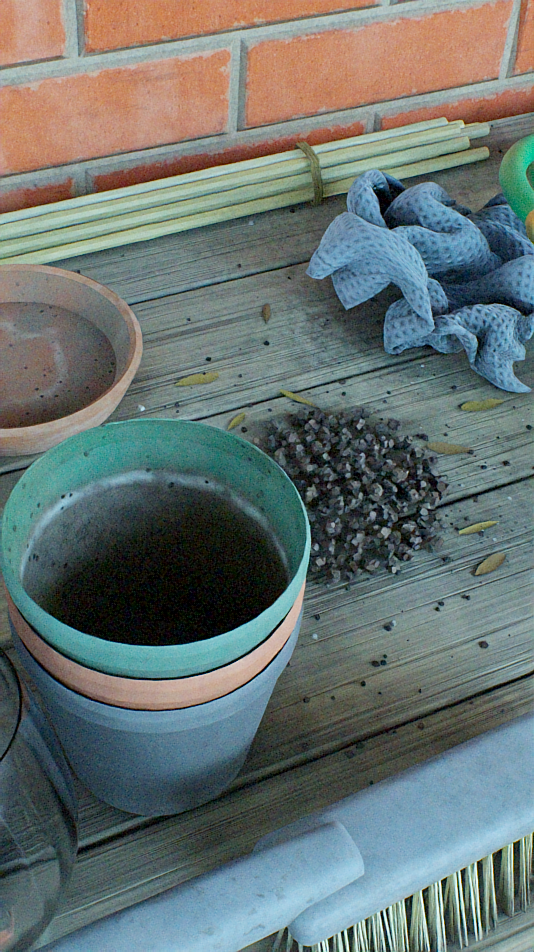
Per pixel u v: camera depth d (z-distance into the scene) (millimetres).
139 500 443
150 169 793
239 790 465
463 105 871
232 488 431
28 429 558
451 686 501
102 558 452
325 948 423
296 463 585
